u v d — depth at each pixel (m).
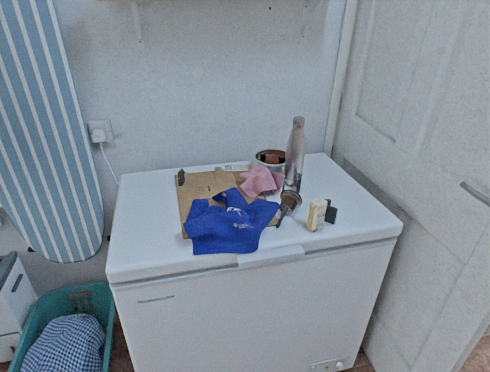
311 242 0.948
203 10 1.185
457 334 0.959
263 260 0.893
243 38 1.264
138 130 1.358
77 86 1.222
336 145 1.577
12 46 1.040
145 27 1.172
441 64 0.924
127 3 1.123
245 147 1.509
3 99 1.113
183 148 1.444
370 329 1.434
